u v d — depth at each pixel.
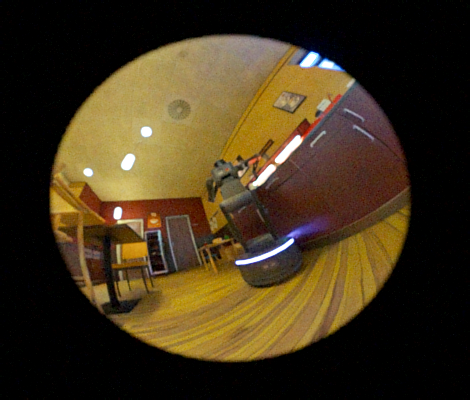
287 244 0.573
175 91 1.090
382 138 0.195
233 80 1.180
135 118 1.180
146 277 1.907
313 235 0.663
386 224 0.224
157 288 0.887
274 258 0.508
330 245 0.567
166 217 3.322
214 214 3.438
